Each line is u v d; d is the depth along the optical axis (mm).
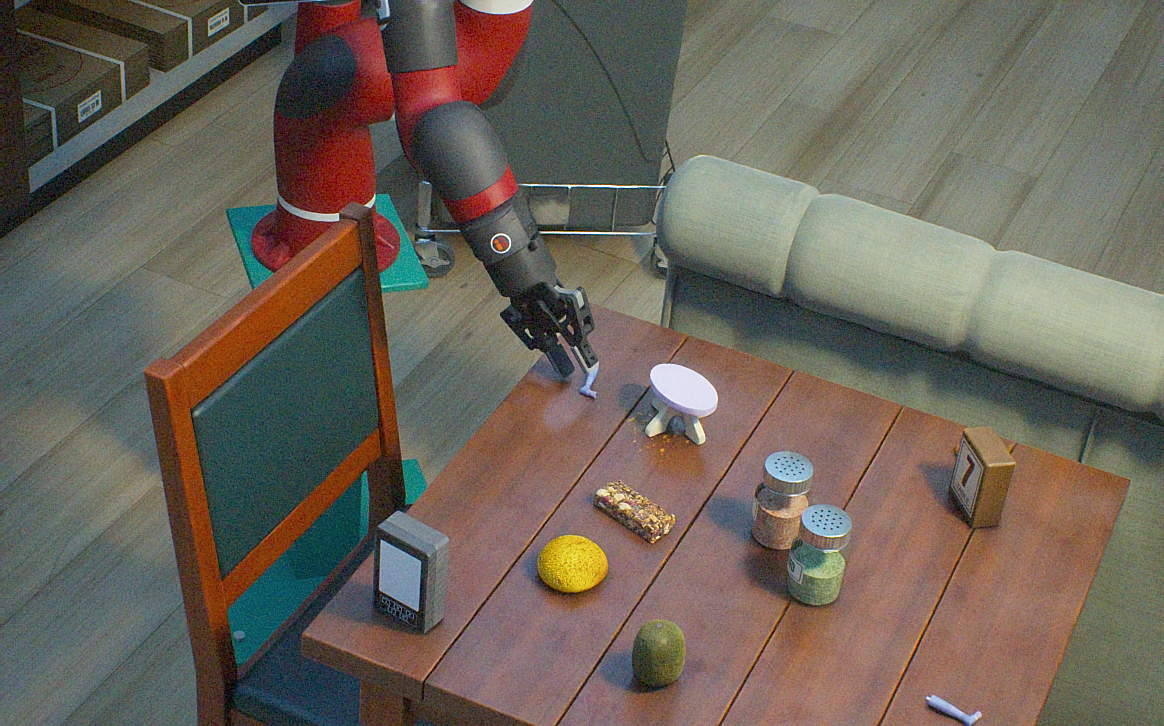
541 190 3875
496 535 2219
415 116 2437
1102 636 2708
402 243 2946
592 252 4090
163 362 2202
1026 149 4591
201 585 2326
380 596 2094
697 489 2313
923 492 2344
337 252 2438
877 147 4539
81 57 4123
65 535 3277
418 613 2070
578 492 2290
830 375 2683
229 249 3986
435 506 2249
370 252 2509
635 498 2263
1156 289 4160
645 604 2150
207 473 2285
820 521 2131
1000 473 2255
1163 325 2409
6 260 3889
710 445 2381
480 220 2322
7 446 3444
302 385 2425
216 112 4412
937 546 2268
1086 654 2734
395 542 2039
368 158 2820
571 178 3867
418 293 3919
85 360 3656
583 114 3786
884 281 2503
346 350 2500
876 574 2221
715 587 2181
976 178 4465
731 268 2587
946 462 2393
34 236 3964
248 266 2865
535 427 2380
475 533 2219
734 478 2335
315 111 2669
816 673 2088
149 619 3139
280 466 2420
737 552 2231
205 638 2372
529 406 2411
